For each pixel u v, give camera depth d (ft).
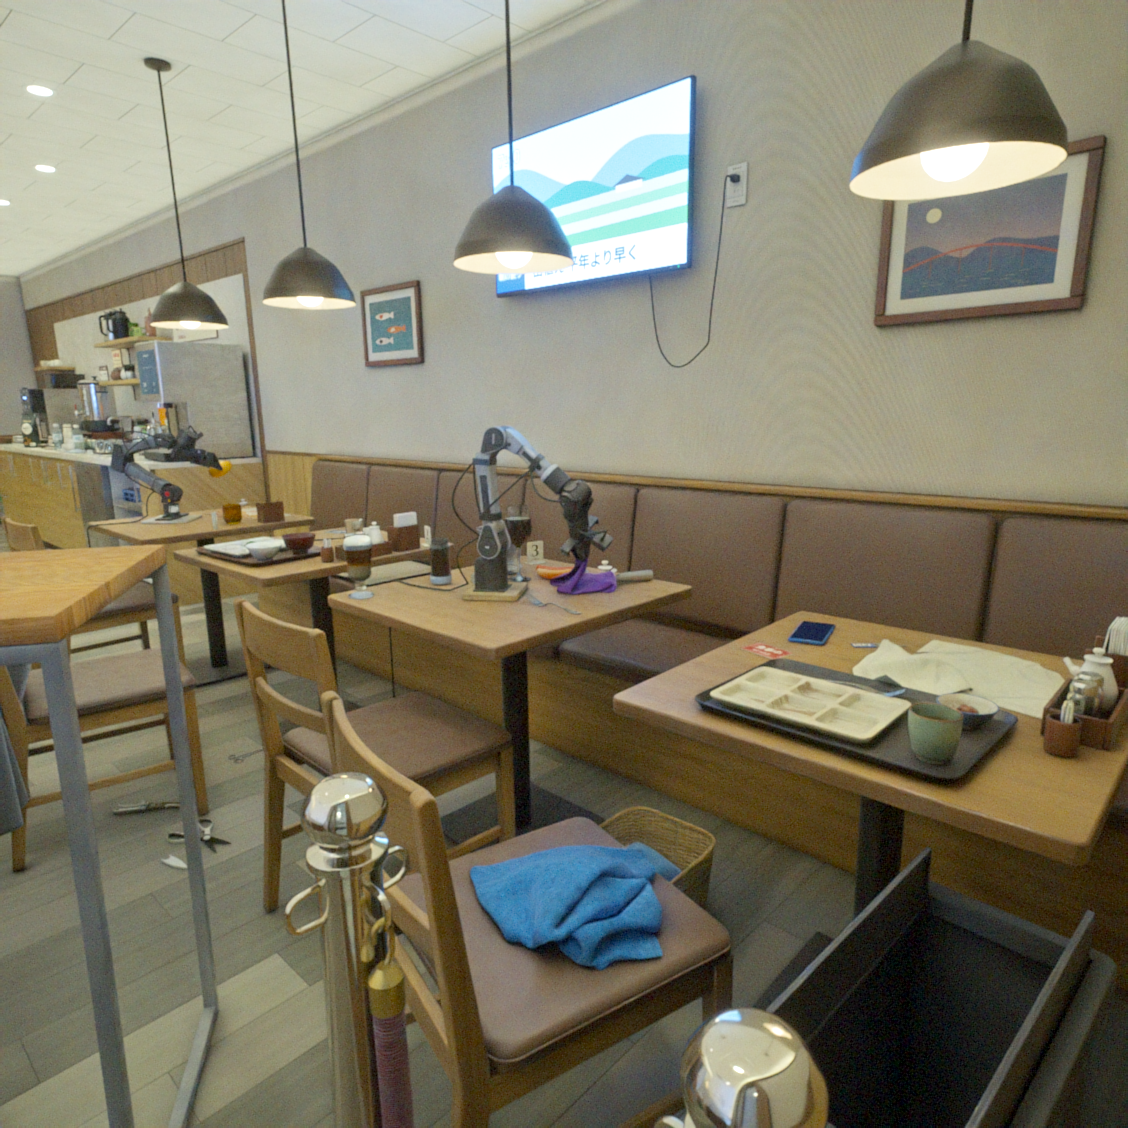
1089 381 6.325
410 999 3.744
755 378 8.351
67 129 13.007
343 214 13.206
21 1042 5.130
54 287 24.779
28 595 3.428
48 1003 5.434
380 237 12.592
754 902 6.328
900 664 4.643
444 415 12.186
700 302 8.673
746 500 8.252
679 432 9.144
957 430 7.050
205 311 10.888
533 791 8.041
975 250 6.698
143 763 8.989
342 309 13.702
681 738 7.770
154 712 7.413
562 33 9.418
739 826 7.443
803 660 5.026
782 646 5.316
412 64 10.563
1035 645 6.418
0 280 26.941
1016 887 5.782
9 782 6.530
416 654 10.892
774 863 6.850
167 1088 4.739
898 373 7.325
